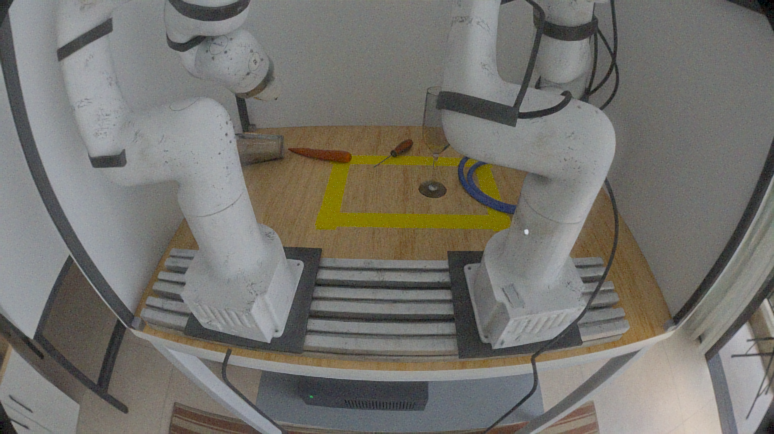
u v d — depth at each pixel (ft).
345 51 2.572
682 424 2.549
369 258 1.828
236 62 1.176
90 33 0.527
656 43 1.377
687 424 2.493
